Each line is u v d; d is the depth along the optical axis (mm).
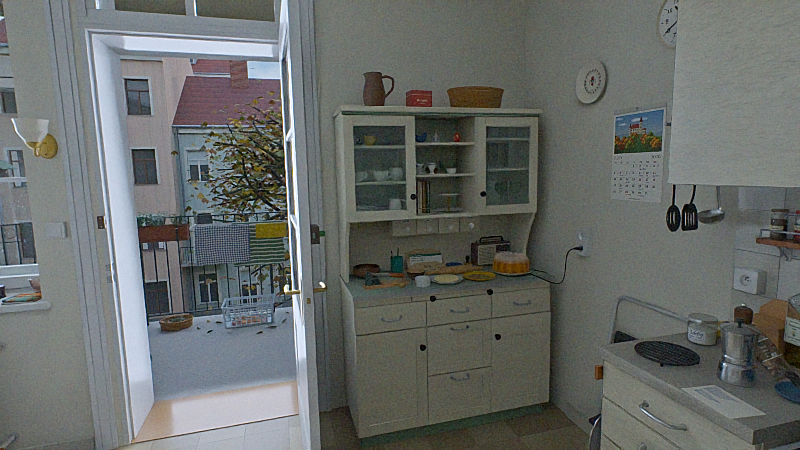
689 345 1482
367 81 2386
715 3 1298
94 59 2244
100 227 2268
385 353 2307
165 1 3589
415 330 2332
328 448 2379
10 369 2258
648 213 1983
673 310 1885
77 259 2262
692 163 1396
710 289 1718
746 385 1197
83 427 2384
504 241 2860
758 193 1521
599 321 2330
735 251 1608
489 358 2481
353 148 2291
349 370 2520
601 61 2211
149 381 2823
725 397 1150
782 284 1465
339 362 2751
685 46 1398
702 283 1749
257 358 3546
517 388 2567
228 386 3094
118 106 2548
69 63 2169
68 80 2169
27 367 2278
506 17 2801
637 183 2028
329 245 2648
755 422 1040
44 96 2165
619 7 2080
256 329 4198
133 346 2564
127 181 2624
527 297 2505
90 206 2261
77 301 2307
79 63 2190
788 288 1449
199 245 4103
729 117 1276
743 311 1343
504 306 2469
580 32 2348
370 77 2379
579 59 2366
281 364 3425
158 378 3242
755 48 1199
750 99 1218
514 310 2491
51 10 2119
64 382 2334
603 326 2303
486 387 2497
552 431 2486
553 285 2706
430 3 2652
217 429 2580
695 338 1478
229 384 3123
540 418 2616
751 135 1220
